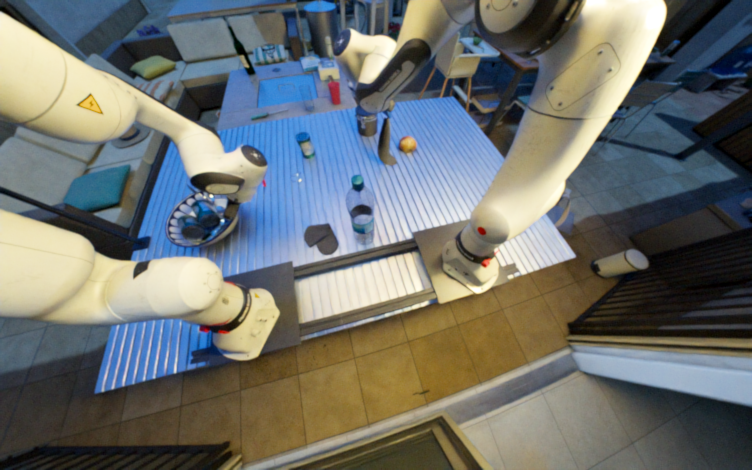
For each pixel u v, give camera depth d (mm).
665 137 2526
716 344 687
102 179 1242
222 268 722
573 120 232
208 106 2406
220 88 2280
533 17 179
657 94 1604
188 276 284
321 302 684
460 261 616
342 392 1184
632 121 2666
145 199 1469
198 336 612
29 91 167
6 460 820
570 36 194
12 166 1074
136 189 1417
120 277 264
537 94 250
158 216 810
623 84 198
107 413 1074
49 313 199
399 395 1185
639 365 922
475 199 889
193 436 1052
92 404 1089
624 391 1199
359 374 1231
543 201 319
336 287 697
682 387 780
